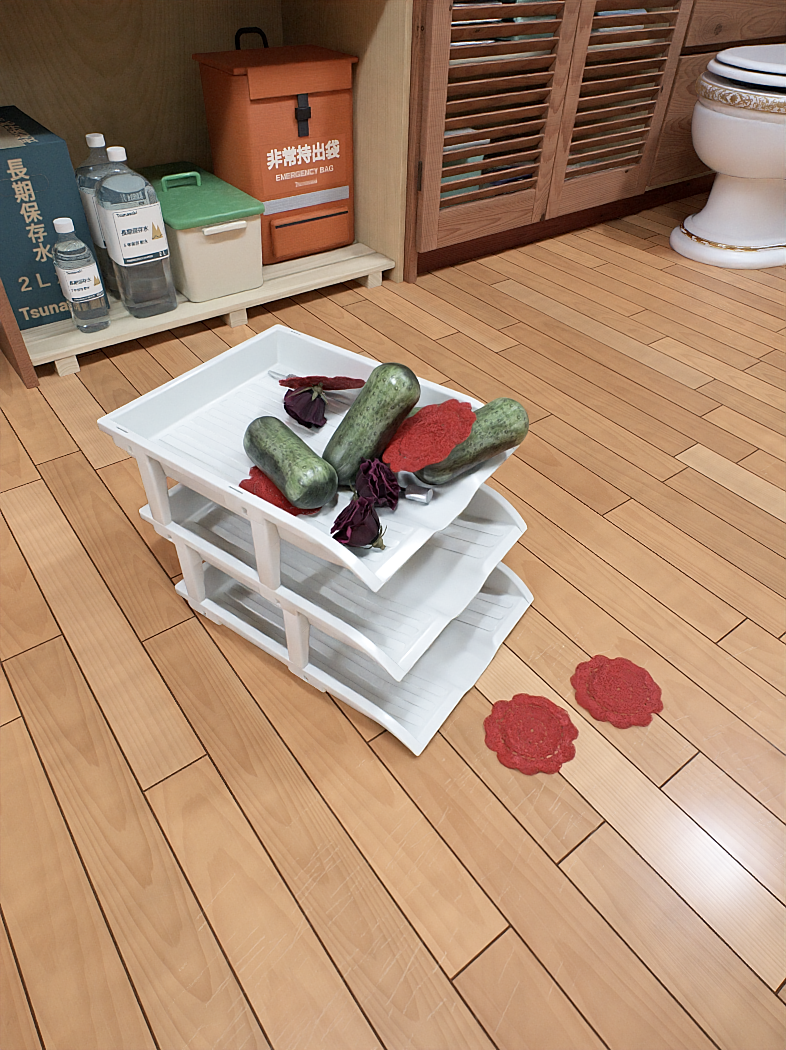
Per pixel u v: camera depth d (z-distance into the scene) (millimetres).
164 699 810
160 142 1645
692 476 1157
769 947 633
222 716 795
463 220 1663
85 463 1137
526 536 1035
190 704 806
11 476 1107
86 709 797
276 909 646
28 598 919
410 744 747
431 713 783
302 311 1575
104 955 614
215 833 696
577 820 717
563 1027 584
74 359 1332
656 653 880
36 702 802
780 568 1000
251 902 650
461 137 1529
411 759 762
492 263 1814
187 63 1587
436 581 802
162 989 596
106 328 1378
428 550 839
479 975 611
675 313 1621
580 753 773
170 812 711
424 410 748
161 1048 566
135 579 949
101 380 1330
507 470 1155
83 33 1440
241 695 817
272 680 834
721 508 1097
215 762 753
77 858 675
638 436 1240
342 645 870
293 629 744
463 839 699
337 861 679
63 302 1377
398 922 640
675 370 1421
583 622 914
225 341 1459
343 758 761
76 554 981
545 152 1701
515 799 732
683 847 699
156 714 795
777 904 661
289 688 826
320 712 803
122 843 687
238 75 1369
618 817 720
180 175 1466
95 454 1156
